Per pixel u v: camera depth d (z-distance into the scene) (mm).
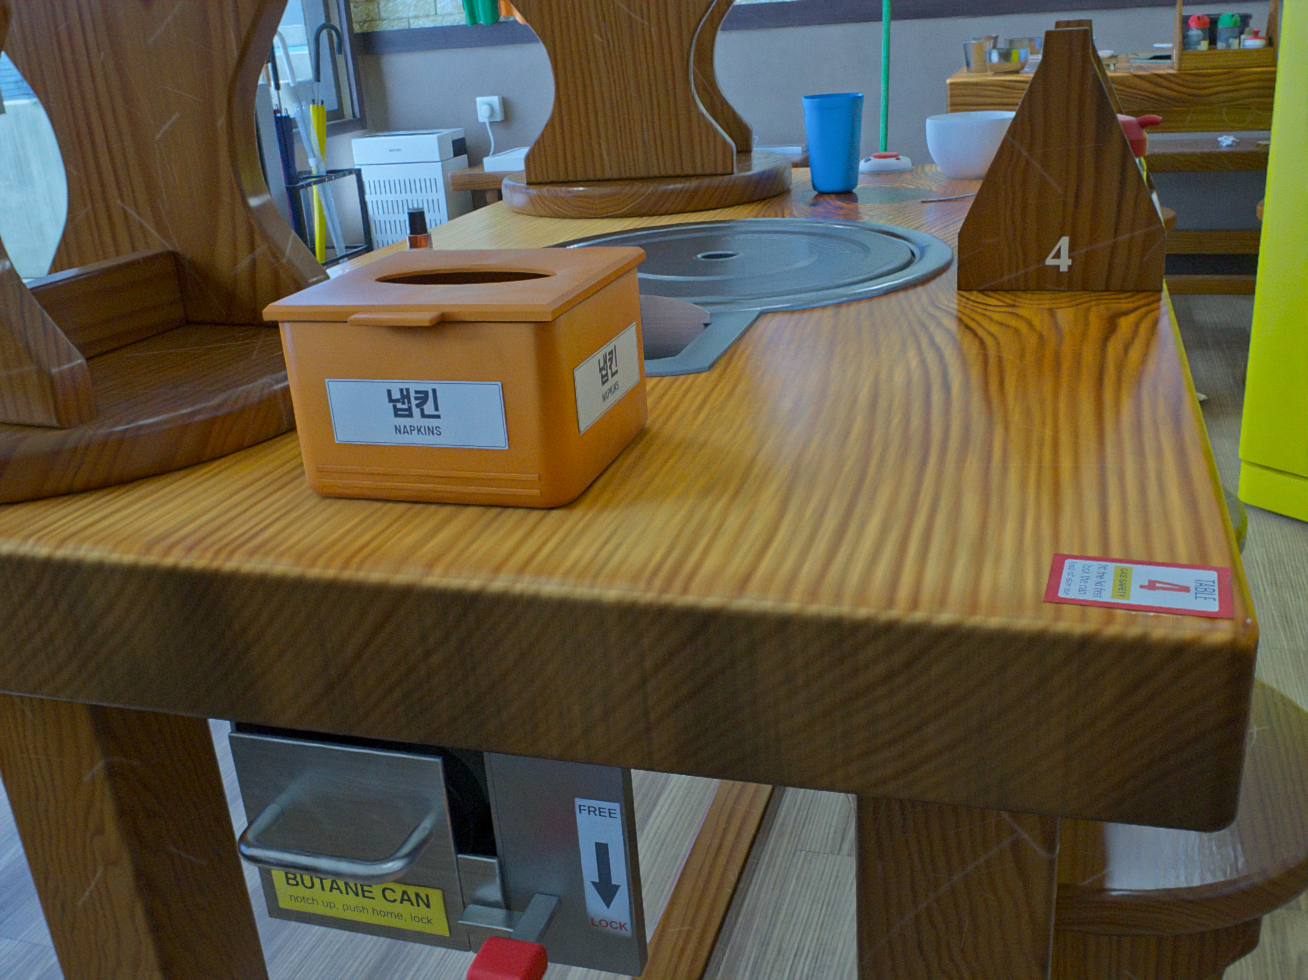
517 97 4472
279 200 3688
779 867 1443
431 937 581
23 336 605
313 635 535
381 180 4463
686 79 1299
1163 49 3817
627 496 567
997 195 868
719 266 1010
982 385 686
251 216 770
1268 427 2217
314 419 573
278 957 1356
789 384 712
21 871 1526
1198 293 3240
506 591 497
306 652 539
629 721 502
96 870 742
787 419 654
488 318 528
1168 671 429
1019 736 454
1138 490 533
